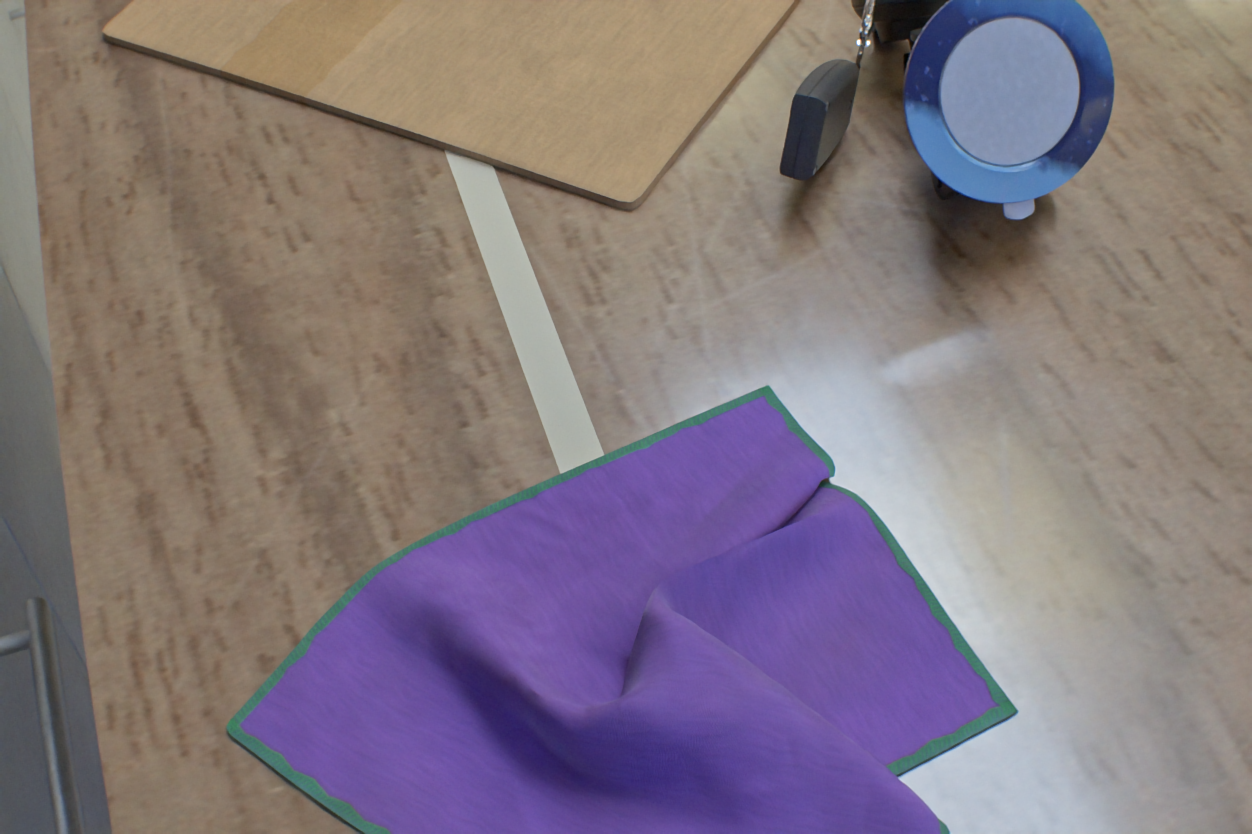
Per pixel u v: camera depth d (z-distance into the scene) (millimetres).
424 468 571
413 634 522
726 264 625
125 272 641
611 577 536
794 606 525
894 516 548
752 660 514
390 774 496
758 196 647
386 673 519
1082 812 477
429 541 549
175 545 556
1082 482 553
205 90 710
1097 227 628
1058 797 480
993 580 530
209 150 684
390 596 532
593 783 489
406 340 609
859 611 524
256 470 574
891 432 571
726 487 554
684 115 674
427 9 729
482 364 600
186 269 640
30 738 875
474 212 650
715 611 515
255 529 558
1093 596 524
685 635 485
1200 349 587
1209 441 561
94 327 623
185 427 589
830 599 527
